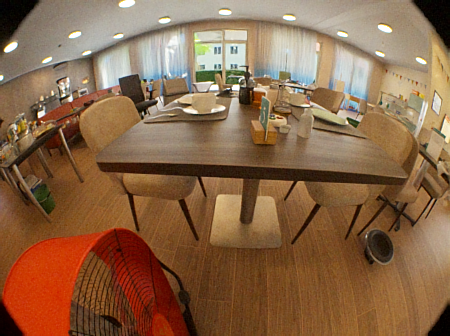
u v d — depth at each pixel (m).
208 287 0.698
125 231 0.344
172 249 0.876
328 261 0.761
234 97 0.815
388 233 0.806
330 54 4.307
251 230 0.987
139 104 2.131
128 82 2.099
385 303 0.388
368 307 0.430
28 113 2.161
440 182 0.546
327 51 4.258
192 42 4.796
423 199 1.001
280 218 1.070
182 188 0.664
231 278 0.742
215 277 0.747
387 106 3.999
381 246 0.643
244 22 4.090
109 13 1.684
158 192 0.658
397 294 0.384
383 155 0.327
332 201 0.607
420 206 0.925
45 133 0.767
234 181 1.404
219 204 1.173
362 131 0.720
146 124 0.465
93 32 2.276
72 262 0.124
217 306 0.613
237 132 0.381
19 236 0.554
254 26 4.165
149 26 3.676
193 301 0.629
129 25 2.988
